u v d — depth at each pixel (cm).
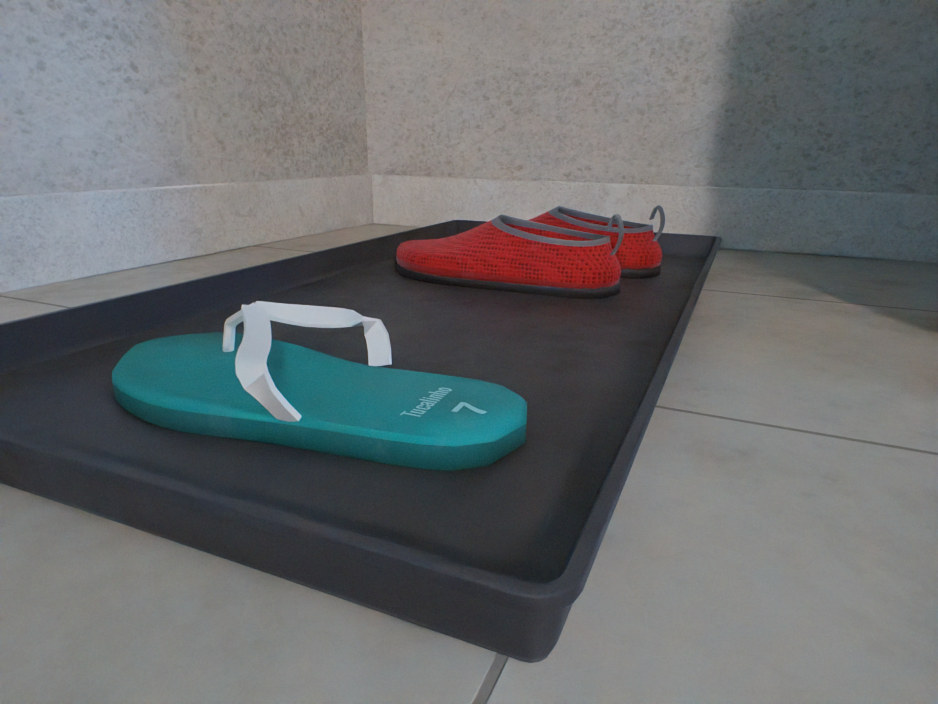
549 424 31.1
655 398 27.9
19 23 56.2
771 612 19.3
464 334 45.6
